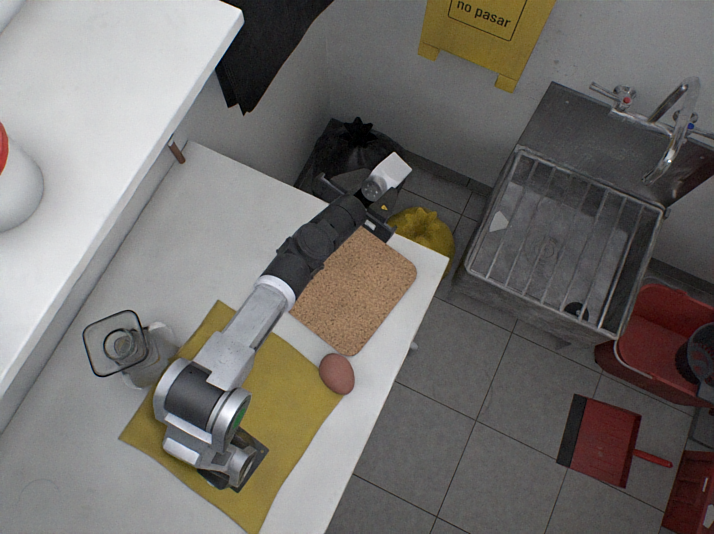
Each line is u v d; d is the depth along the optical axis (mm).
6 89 638
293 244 765
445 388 1936
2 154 519
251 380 1042
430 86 1678
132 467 998
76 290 1043
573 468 1865
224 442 631
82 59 650
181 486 990
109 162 615
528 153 1683
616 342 1656
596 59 1302
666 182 1565
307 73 1682
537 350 1977
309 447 1011
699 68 1198
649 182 1119
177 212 1133
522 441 1891
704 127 1339
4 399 982
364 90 1859
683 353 1699
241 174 1158
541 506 1835
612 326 1632
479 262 1831
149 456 1002
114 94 638
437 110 1773
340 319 1072
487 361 1964
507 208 1885
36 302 571
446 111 1756
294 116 1739
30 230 592
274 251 1112
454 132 1842
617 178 1649
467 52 1344
